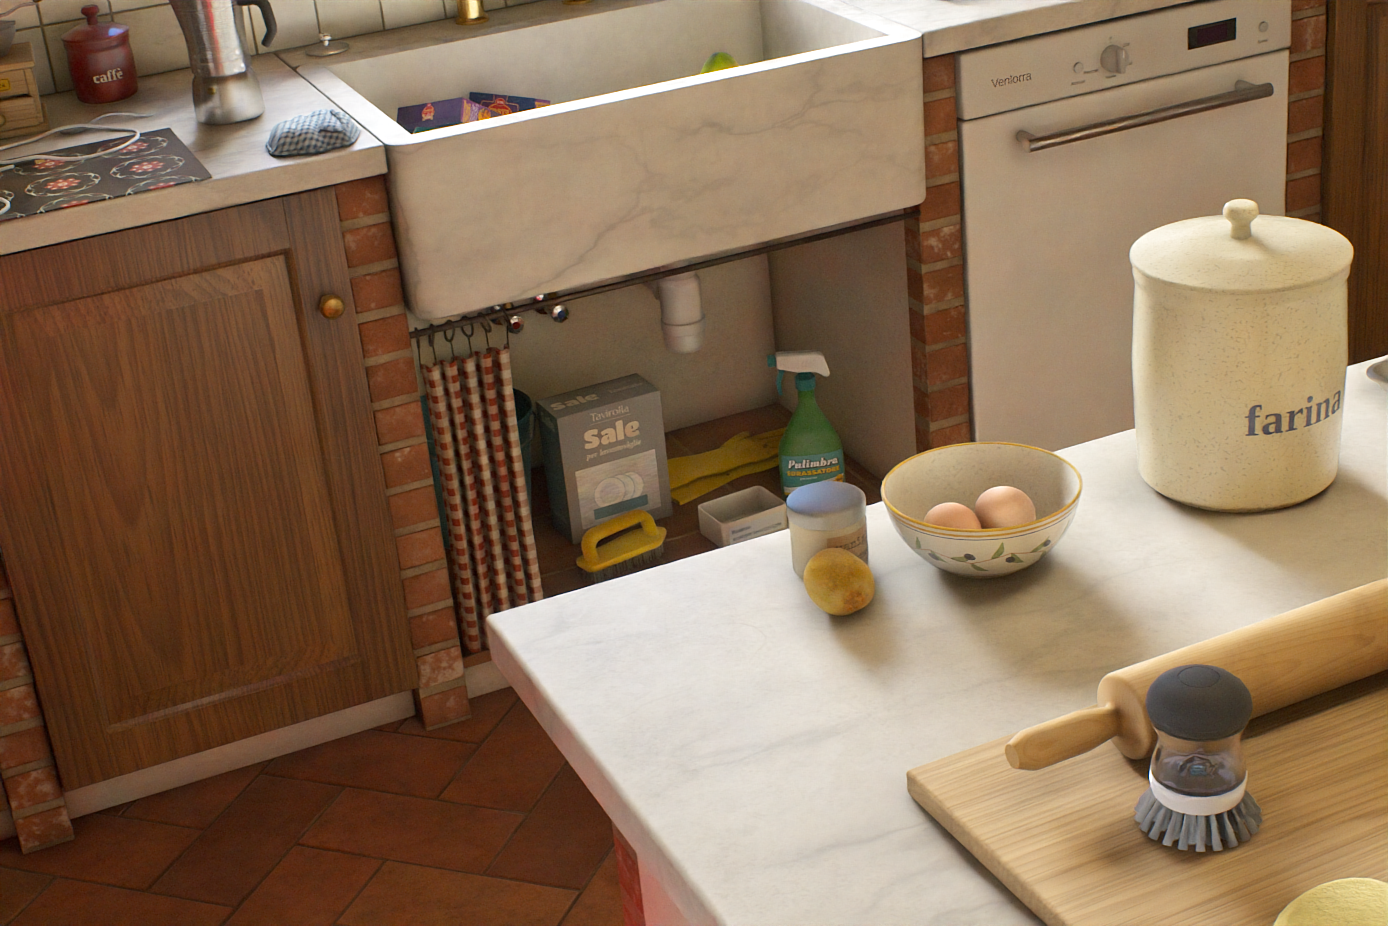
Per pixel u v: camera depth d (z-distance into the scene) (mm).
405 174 2807
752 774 1394
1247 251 1607
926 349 3310
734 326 3819
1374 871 1215
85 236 2683
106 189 2716
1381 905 1170
